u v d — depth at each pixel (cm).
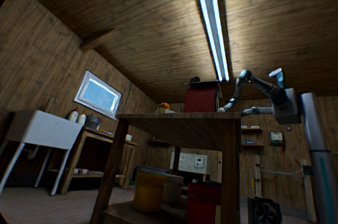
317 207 253.3
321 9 162.3
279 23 184.6
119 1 188.6
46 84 211.3
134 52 274.2
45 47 211.1
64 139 177.7
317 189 94.9
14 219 98.0
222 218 64.1
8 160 174.3
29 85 194.1
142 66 311.0
